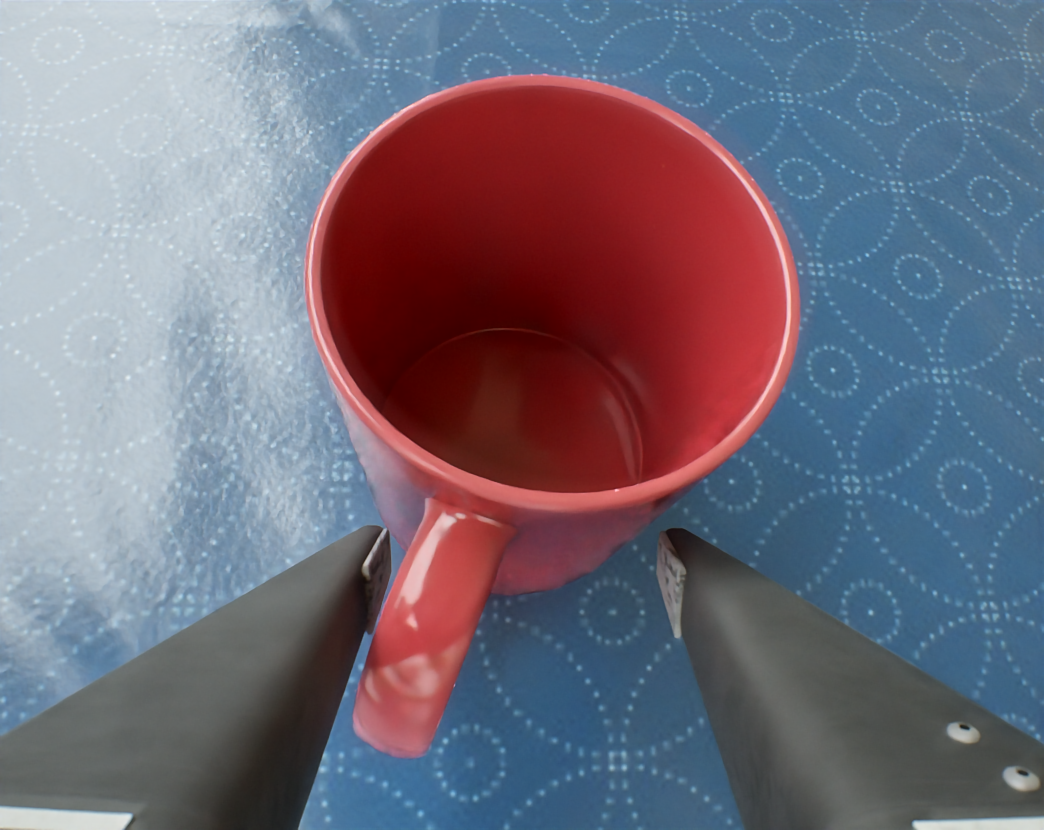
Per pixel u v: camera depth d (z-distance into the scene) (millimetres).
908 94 275
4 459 192
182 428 200
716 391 149
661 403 189
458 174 147
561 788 178
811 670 84
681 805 179
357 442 128
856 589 204
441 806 174
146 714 74
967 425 226
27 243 215
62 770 64
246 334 212
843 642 91
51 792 61
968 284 246
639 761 182
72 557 185
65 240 217
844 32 284
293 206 229
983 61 287
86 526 188
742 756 84
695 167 135
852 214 251
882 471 217
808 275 240
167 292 214
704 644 103
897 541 210
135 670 82
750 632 94
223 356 209
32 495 189
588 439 207
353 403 105
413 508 132
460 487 103
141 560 187
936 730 72
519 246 178
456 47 259
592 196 157
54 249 215
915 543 210
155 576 186
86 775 64
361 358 162
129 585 184
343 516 196
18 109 232
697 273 152
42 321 207
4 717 170
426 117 127
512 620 191
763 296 129
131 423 199
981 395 231
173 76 242
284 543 192
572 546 130
